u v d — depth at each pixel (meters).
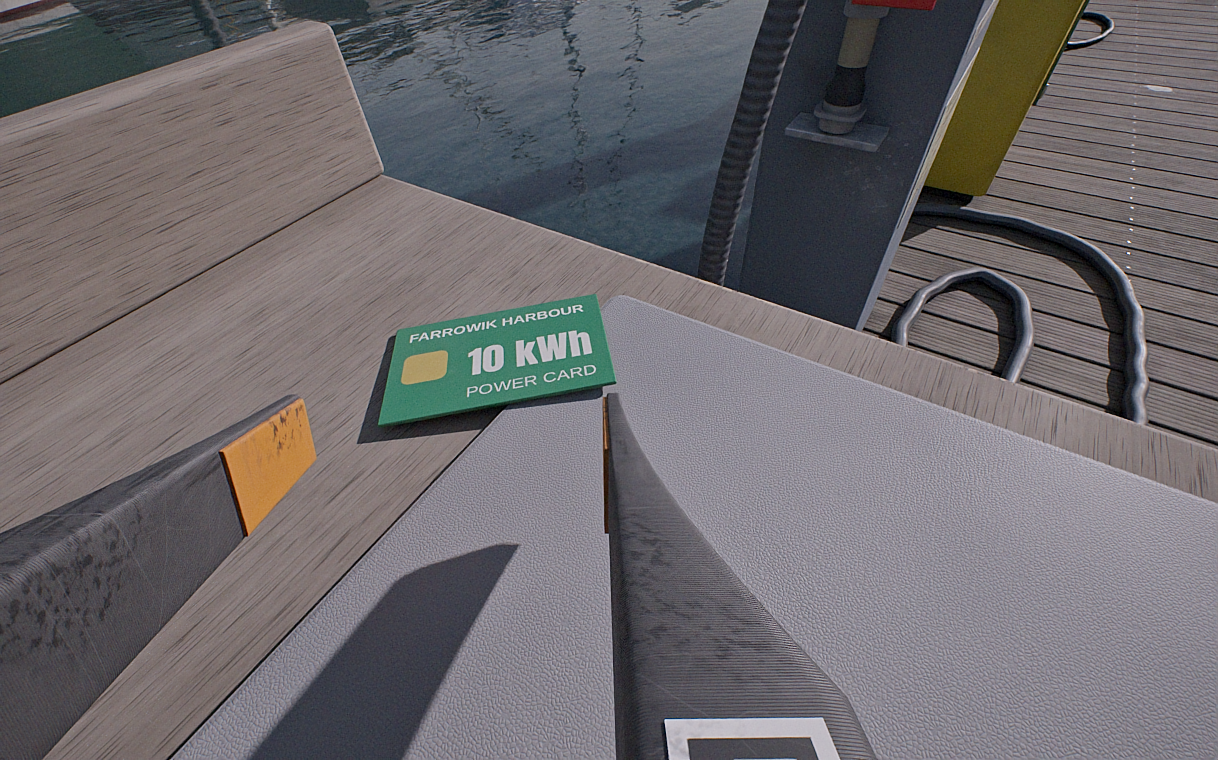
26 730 0.074
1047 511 0.151
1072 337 1.362
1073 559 0.141
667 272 0.244
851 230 0.958
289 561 0.159
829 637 0.132
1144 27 2.877
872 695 0.123
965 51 0.726
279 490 0.132
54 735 0.078
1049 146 2.046
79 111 0.207
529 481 0.167
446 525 0.159
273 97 0.260
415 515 0.162
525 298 0.237
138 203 0.232
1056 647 0.128
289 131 0.272
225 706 0.129
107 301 0.236
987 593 0.137
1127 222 1.683
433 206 0.297
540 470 0.170
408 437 0.188
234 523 0.117
